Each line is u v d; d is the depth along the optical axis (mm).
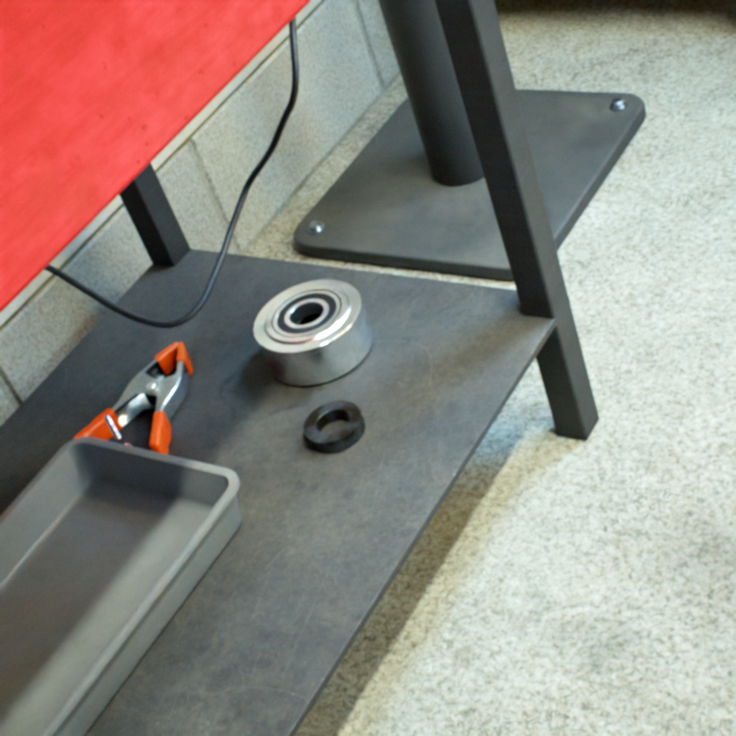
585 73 1995
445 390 1307
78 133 791
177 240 1597
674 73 1928
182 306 1535
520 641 1278
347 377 1362
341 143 2041
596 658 1241
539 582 1323
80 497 1331
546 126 1878
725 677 1190
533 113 1912
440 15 1156
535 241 1285
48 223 782
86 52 788
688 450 1396
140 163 836
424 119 1776
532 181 1263
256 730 1073
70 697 1083
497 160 1236
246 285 1530
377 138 1979
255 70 1864
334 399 1343
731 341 1497
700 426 1416
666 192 1729
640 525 1341
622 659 1232
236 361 1432
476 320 1373
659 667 1215
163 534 1261
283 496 1261
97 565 1255
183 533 1255
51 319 1612
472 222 1759
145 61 827
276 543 1218
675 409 1444
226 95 1811
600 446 1434
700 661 1209
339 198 1889
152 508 1292
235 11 888
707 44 1960
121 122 818
